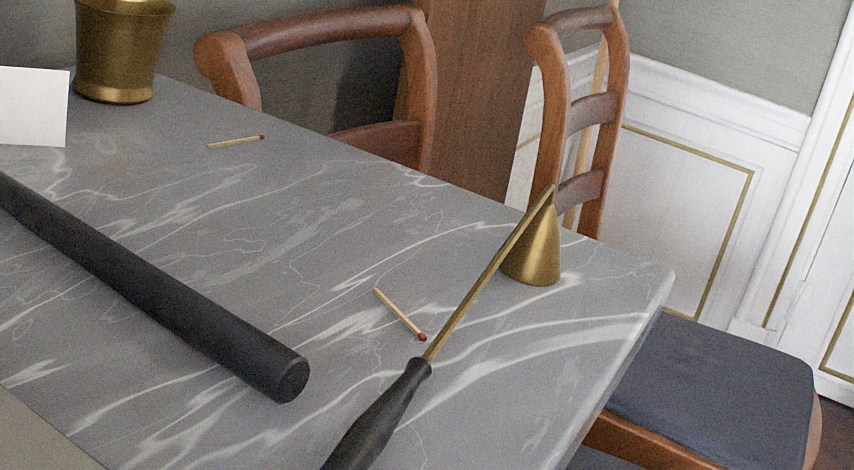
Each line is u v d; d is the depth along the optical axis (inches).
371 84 50.91
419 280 20.29
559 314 20.31
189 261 18.78
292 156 25.06
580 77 89.52
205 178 22.56
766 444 47.32
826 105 84.57
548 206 21.05
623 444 48.22
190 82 36.35
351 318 18.23
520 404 16.83
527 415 16.56
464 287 20.47
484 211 24.59
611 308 21.13
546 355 18.61
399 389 14.72
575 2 80.47
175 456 13.50
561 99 44.88
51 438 10.76
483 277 17.54
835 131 85.27
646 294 22.23
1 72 21.55
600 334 19.90
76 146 22.57
